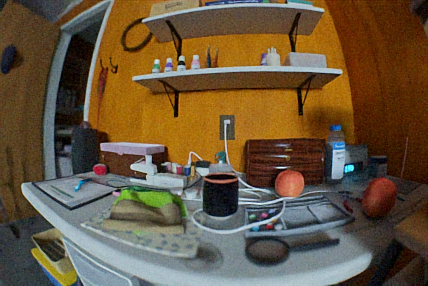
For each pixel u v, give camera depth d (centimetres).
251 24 70.8
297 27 63.4
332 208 26.6
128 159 58.8
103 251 15.8
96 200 31.7
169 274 14.1
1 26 38.9
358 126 60.7
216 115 78.0
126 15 97.4
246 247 19.2
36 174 93.2
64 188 31.5
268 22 67.8
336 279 9.7
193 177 61.7
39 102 104.5
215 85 73.2
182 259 17.2
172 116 81.8
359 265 9.3
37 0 82.4
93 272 30.9
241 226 26.9
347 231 17.3
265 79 63.2
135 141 84.3
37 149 99.6
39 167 98.7
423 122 20.1
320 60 71.3
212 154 76.4
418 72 20.8
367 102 53.0
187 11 62.5
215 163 75.7
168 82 68.0
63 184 33.9
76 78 190.2
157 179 50.6
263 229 24.3
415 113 24.1
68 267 31.5
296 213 28.4
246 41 79.2
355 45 56.1
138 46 86.8
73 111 180.9
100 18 124.9
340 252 13.1
